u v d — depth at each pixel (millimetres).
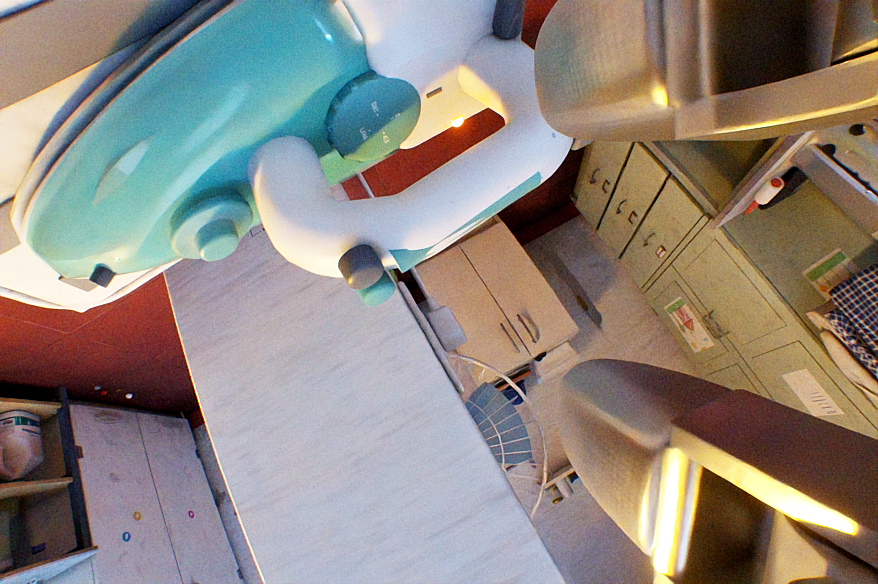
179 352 1903
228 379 337
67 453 1511
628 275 2495
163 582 1622
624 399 56
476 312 2113
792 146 992
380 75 170
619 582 1943
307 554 284
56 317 1309
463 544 275
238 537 2241
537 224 2684
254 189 174
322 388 325
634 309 2420
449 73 187
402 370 323
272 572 282
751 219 1495
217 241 172
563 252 2597
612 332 2392
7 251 215
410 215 154
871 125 948
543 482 745
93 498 1535
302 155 174
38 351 1393
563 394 70
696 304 1887
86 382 1699
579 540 2040
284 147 172
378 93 174
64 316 1325
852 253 1398
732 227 1494
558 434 2241
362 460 303
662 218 1812
